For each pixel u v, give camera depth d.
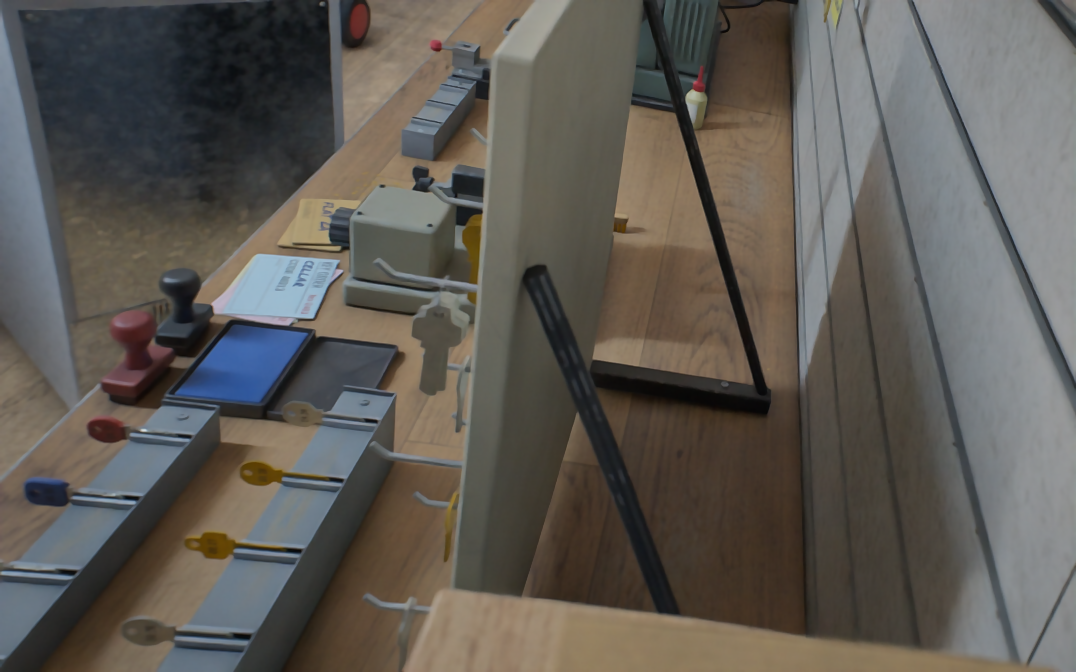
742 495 0.871
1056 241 0.409
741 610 0.767
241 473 0.697
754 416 0.966
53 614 0.641
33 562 0.664
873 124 0.884
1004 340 0.448
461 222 1.100
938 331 0.555
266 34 1.806
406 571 0.741
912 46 0.778
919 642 0.507
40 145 1.648
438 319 0.474
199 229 1.897
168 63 1.717
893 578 0.559
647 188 1.336
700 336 1.063
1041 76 0.467
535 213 0.407
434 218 0.968
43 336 1.938
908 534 0.544
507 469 0.483
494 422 0.433
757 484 0.886
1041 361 0.402
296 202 1.132
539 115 0.373
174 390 0.838
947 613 0.462
